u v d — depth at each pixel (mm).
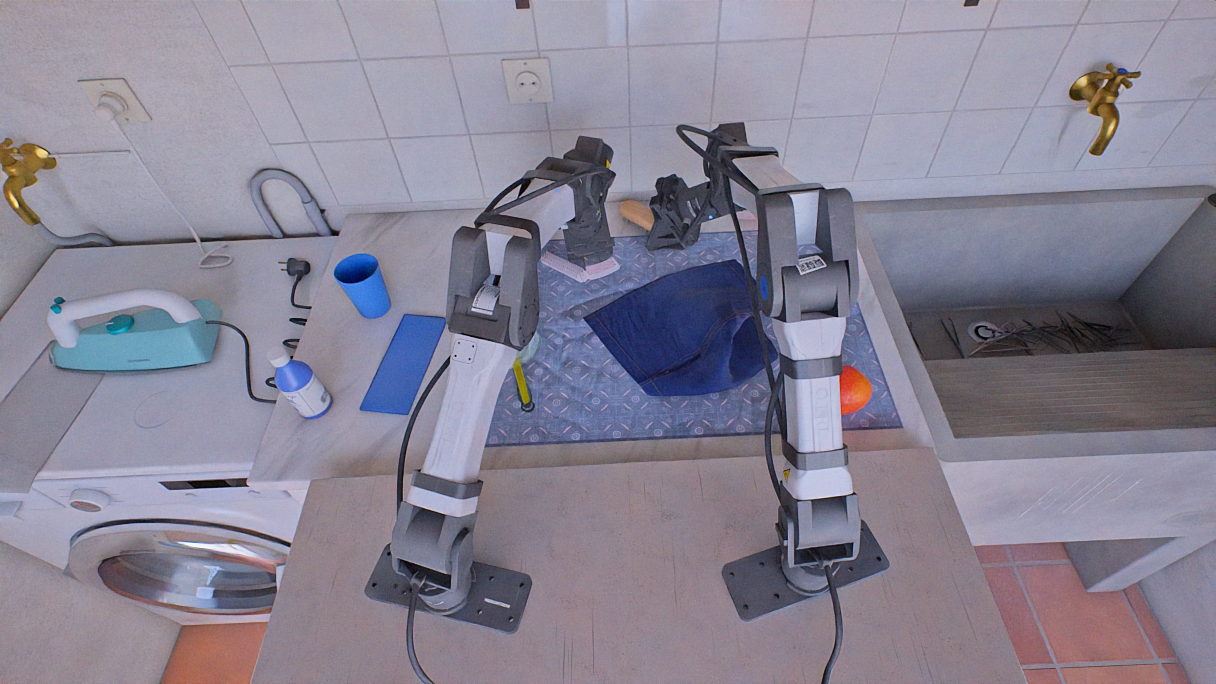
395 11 992
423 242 1237
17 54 1026
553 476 874
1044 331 1448
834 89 1119
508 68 1064
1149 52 1085
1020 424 1014
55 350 1066
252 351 1115
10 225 1231
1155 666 1508
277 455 946
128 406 1049
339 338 1088
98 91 1072
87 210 1273
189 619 1587
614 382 1008
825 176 1266
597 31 1026
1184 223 1341
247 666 1575
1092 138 1218
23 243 1256
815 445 663
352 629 756
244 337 1126
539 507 846
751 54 1065
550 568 794
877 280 1173
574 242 1023
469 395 694
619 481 866
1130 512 1106
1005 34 1052
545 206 764
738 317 1016
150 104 1101
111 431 1019
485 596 765
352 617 764
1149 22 1045
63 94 1081
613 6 997
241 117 1126
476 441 706
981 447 948
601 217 1017
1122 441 947
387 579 782
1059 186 1307
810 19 1024
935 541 799
